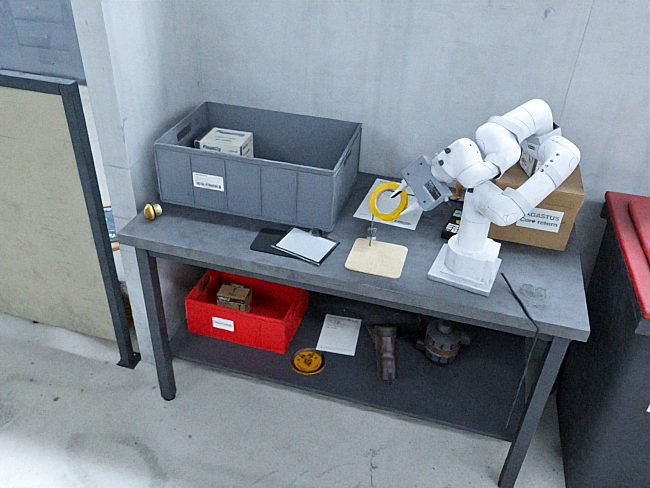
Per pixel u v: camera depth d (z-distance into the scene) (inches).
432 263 67.62
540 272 67.02
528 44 72.74
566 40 71.29
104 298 87.28
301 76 83.42
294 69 83.14
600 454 70.79
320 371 83.41
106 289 85.30
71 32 190.09
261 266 66.50
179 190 74.88
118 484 76.78
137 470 78.62
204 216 74.15
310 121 81.43
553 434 86.45
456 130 81.36
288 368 83.64
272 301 95.57
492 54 74.57
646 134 74.63
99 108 69.94
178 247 68.52
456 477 79.75
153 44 73.65
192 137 81.52
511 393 81.45
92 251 82.39
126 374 92.76
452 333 82.78
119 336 90.53
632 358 61.35
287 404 89.07
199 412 87.12
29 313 94.64
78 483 76.66
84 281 86.44
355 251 68.73
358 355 86.40
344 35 78.52
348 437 84.49
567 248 71.46
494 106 78.09
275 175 69.80
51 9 187.54
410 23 75.31
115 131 71.14
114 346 97.81
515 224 70.70
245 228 72.20
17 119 73.03
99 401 88.05
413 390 81.16
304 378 82.18
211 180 72.67
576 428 77.33
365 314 94.19
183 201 75.71
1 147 76.39
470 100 78.55
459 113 79.93
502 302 62.16
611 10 68.23
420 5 73.78
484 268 62.85
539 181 55.71
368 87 81.54
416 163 59.17
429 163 58.71
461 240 63.20
